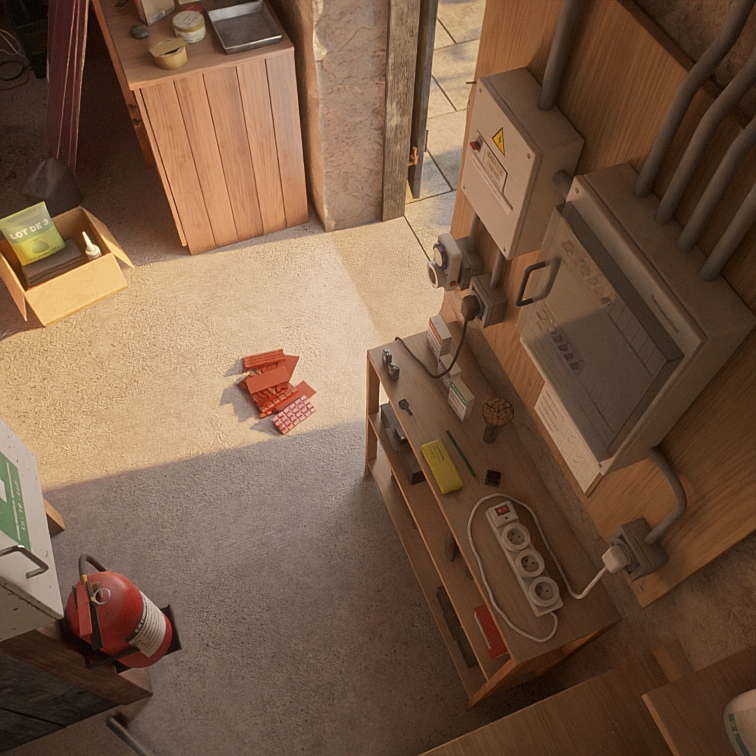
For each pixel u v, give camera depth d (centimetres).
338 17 234.2
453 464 173.5
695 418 103.9
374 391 207.1
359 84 257.9
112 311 294.6
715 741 92.9
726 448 99.5
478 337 182.4
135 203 325.5
